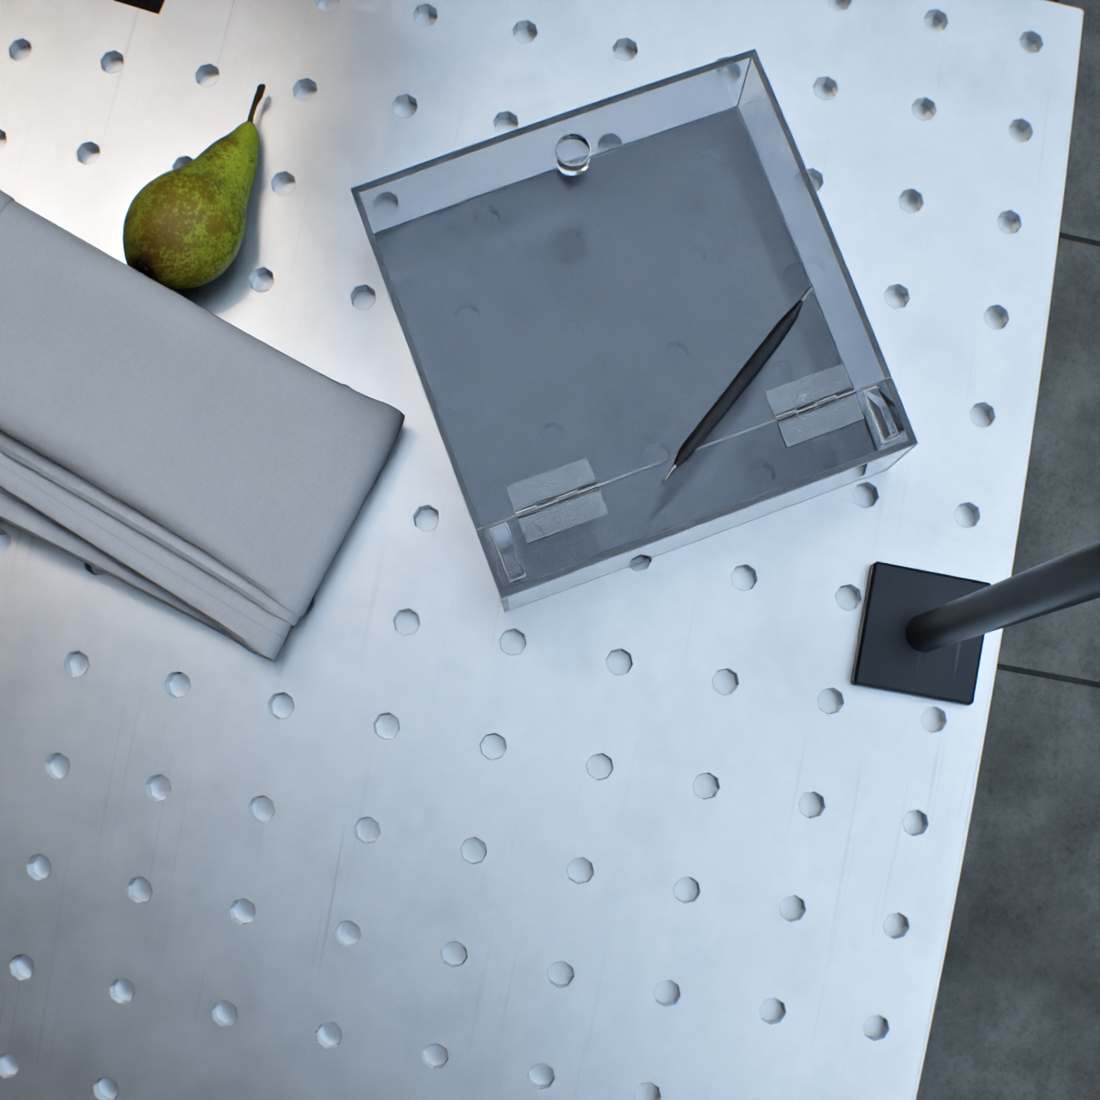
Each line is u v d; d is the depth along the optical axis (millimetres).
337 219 970
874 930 936
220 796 940
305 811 940
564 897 936
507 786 942
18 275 896
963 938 1689
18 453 909
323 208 971
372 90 978
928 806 942
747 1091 927
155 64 979
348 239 969
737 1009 931
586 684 947
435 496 956
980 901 1693
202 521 908
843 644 950
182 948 932
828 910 936
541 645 949
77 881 935
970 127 978
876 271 970
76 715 944
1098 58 1776
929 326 967
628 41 986
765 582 953
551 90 978
